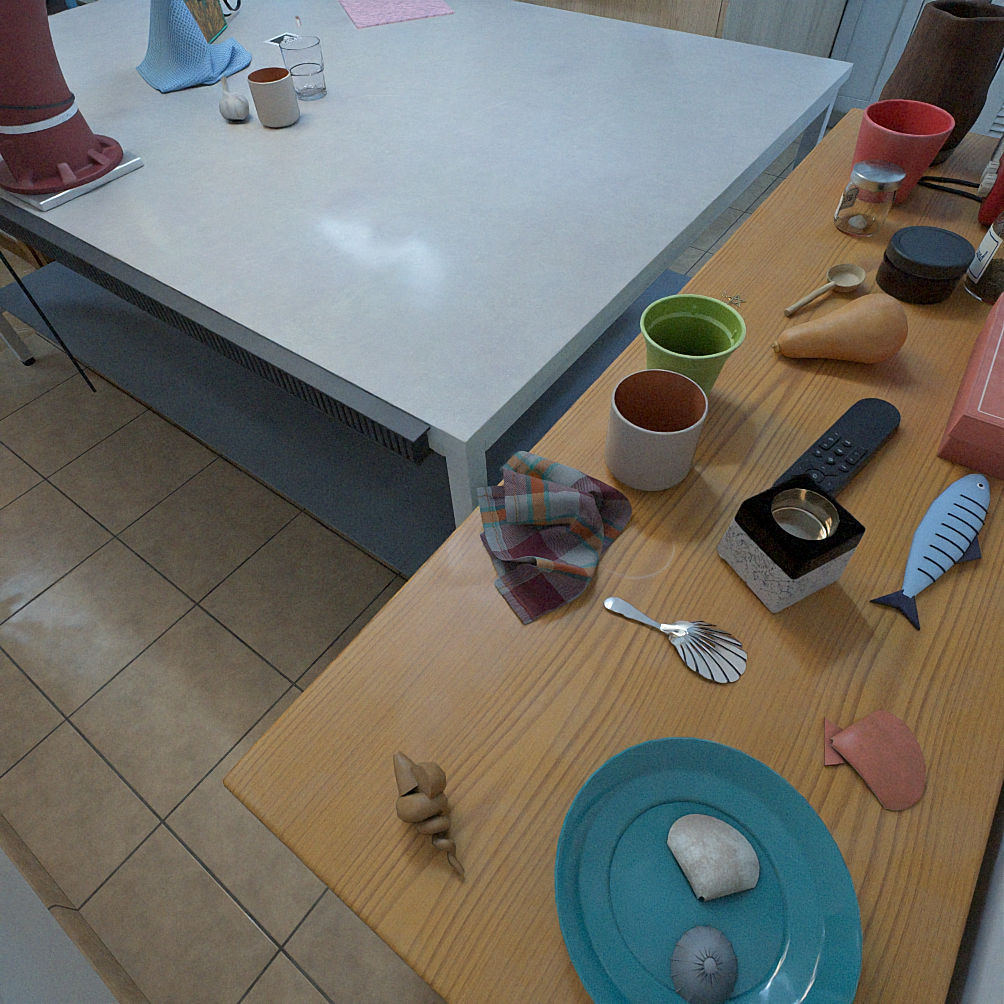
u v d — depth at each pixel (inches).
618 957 14.52
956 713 17.97
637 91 51.33
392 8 66.00
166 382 65.09
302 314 34.77
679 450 21.29
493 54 57.47
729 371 26.95
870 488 22.91
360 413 30.16
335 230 39.98
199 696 54.11
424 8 65.63
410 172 44.32
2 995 30.75
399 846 16.44
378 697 18.86
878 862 15.83
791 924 14.84
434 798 16.01
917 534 21.20
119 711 53.56
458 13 64.79
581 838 15.78
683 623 19.49
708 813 16.43
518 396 30.79
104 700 54.20
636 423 24.54
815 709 18.18
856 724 17.57
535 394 33.18
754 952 14.63
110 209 42.66
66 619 59.10
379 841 16.52
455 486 32.73
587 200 41.11
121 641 57.52
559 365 32.99
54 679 55.52
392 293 35.66
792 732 17.82
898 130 34.52
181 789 49.58
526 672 19.17
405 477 56.19
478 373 31.32
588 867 15.57
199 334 36.07
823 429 24.74
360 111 50.91
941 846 15.99
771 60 54.26
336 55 58.75
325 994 41.50
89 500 67.75
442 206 41.31
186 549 63.43
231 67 56.98
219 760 50.81
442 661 19.48
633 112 48.95
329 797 17.22
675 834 16.01
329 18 65.31
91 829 48.06
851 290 29.58
